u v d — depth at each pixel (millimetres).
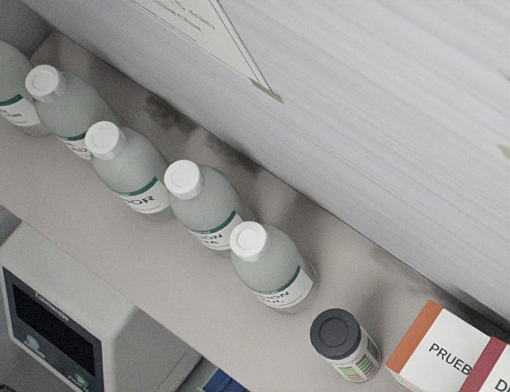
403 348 958
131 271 1138
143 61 1072
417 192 802
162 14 833
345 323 965
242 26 717
